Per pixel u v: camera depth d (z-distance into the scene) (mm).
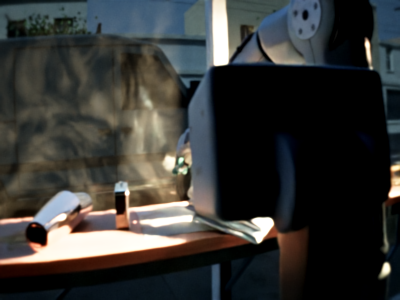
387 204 1012
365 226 143
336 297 140
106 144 4716
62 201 770
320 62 407
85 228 849
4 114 4155
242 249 862
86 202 886
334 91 170
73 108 4512
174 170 937
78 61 4491
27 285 669
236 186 156
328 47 397
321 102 168
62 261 655
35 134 4337
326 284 140
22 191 4308
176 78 5032
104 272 734
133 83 4798
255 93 162
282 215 147
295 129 161
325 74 170
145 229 839
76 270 667
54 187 4476
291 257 157
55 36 4356
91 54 4551
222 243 788
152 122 4942
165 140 5032
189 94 4945
